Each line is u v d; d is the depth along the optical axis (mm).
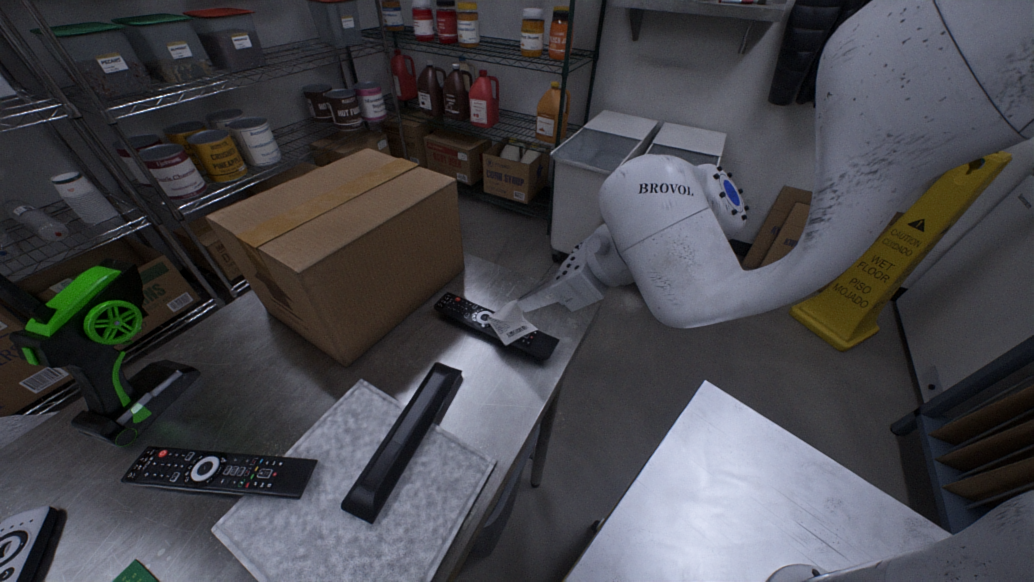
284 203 546
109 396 463
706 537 429
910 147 149
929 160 152
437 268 671
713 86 1867
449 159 2535
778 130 1846
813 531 435
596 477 1344
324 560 394
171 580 382
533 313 670
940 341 1588
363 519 416
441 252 662
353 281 515
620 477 1345
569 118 2331
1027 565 196
